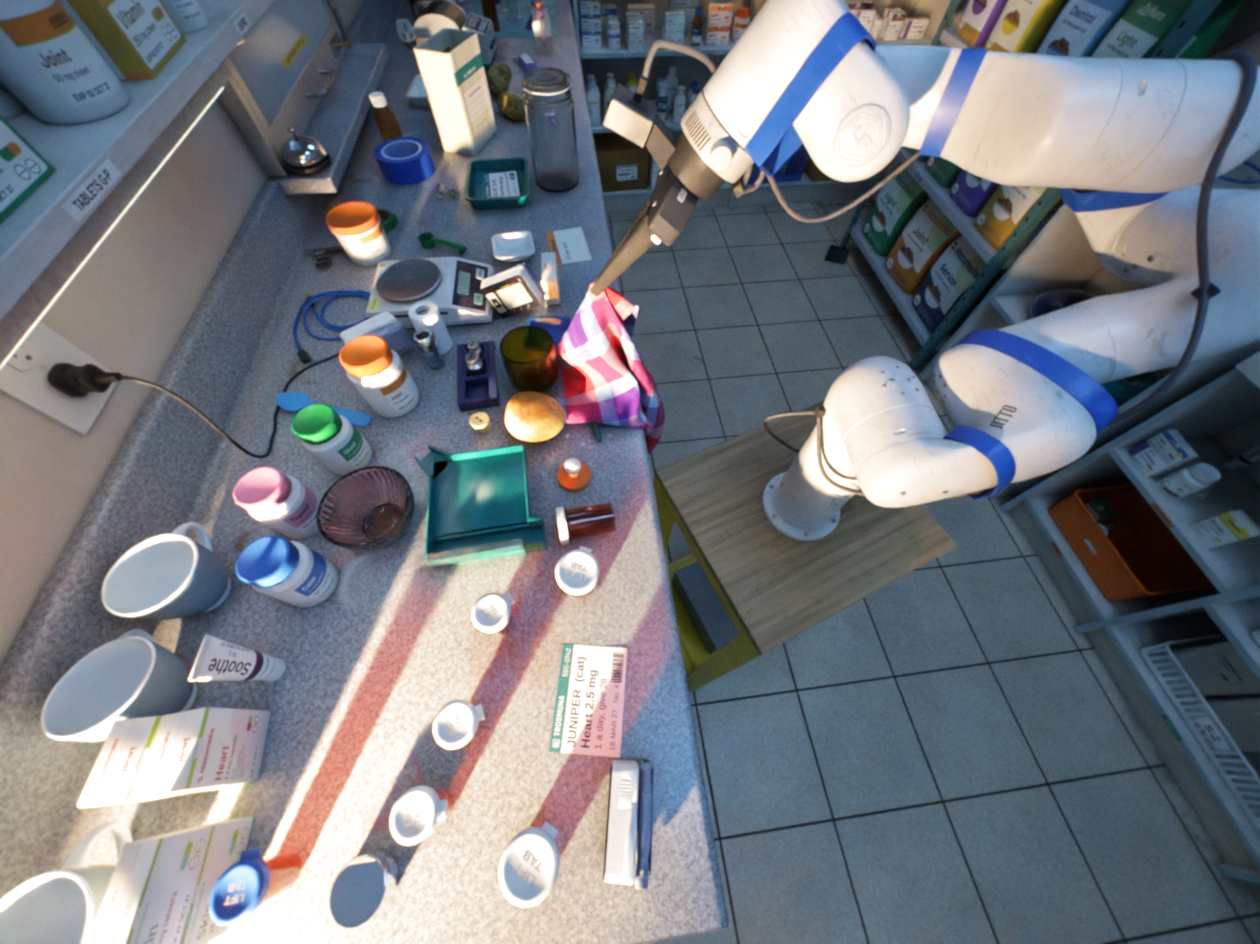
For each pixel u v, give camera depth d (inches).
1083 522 54.13
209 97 18.79
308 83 37.66
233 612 20.75
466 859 16.40
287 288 32.28
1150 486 46.67
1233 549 43.20
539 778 17.68
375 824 16.88
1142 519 55.81
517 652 20.04
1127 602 52.60
